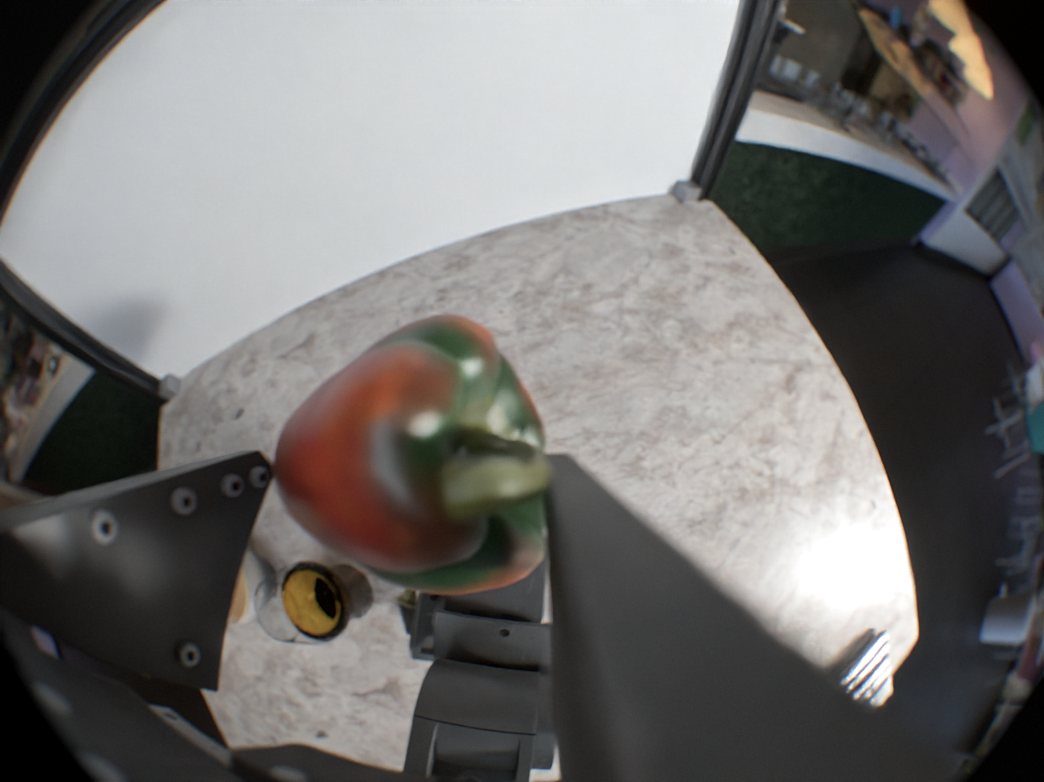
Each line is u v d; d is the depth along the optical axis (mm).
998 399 1012
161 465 378
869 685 181
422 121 313
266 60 153
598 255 500
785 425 388
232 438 399
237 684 246
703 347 435
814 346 434
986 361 1176
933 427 1025
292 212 338
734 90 328
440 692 99
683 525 349
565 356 434
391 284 491
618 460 382
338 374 71
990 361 1175
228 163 228
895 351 1218
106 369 265
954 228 1165
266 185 284
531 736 85
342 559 340
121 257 201
